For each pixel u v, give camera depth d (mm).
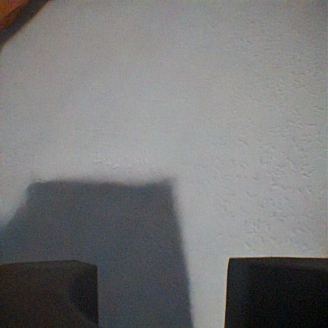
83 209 305
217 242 262
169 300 248
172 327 238
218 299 240
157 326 240
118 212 296
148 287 257
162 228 279
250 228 262
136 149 326
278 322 76
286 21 370
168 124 332
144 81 370
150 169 311
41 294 52
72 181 324
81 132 353
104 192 310
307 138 289
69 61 420
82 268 75
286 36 358
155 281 258
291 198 266
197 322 235
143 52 395
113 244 282
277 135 298
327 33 347
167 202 290
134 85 370
